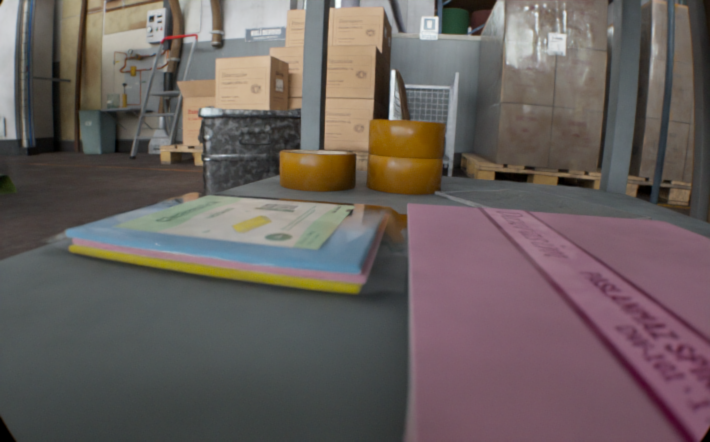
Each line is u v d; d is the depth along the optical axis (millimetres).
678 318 116
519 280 157
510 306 131
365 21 2593
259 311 158
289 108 2550
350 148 2526
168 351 122
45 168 2328
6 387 87
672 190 1865
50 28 3717
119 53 3746
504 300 137
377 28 2587
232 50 3495
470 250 198
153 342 126
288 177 485
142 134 3881
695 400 72
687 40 1673
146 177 1963
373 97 2426
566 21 1813
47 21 3650
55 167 2395
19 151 3591
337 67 2431
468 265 175
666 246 215
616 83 597
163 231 209
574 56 1845
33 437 73
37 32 3549
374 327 149
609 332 110
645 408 73
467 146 3254
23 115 3401
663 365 89
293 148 1379
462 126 3228
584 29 1800
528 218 283
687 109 1754
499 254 192
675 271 167
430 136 473
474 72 3111
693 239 235
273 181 551
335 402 104
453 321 120
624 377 86
